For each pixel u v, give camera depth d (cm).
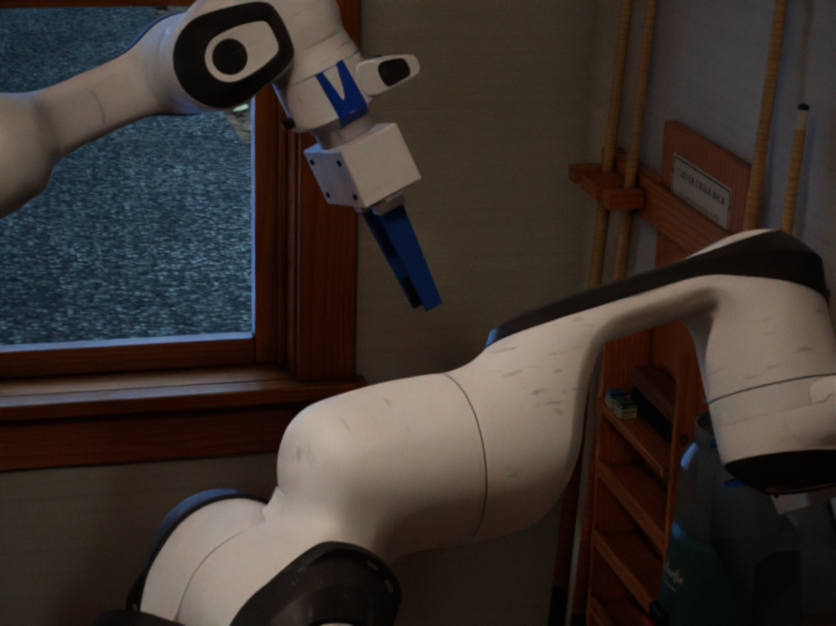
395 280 302.8
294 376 303.4
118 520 303.8
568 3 295.7
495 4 292.8
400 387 118.8
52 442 295.1
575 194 305.9
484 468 117.1
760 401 129.0
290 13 174.9
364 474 114.5
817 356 129.8
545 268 308.7
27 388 296.0
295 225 295.6
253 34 172.3
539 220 305.8
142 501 303.8
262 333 307.8
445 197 300.6
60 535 302.1
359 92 177.8
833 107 218.9
